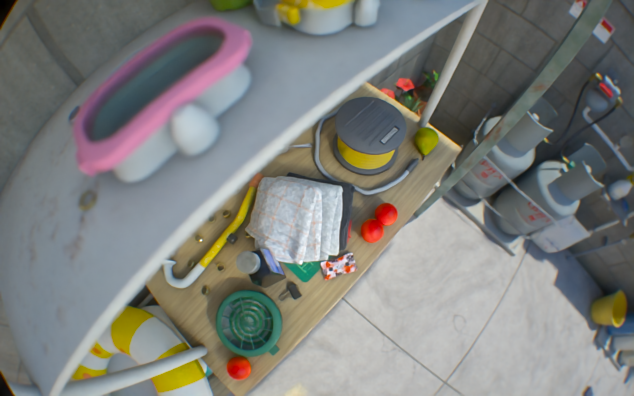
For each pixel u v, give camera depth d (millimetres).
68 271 141
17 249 141
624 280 1005
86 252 148
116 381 221
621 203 802
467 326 1227
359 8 219
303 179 619
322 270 588
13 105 141
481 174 1190
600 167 781
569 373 1043
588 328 1149
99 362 418
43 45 140
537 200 1013
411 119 762
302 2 193
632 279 930
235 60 160
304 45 227
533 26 733
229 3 246
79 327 126
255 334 527
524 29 776
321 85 205
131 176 164
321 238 564
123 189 169
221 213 642
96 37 205
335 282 585
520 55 884
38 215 157
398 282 1325
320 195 564
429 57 1286
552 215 974
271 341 501
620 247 957
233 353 516
